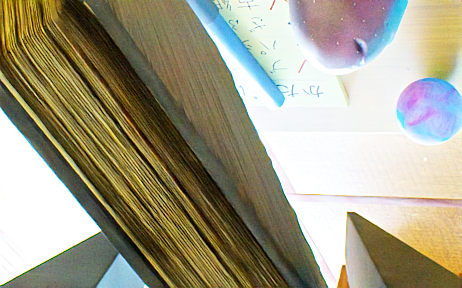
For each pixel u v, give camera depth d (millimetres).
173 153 172
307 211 2227
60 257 185
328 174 2084
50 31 161
